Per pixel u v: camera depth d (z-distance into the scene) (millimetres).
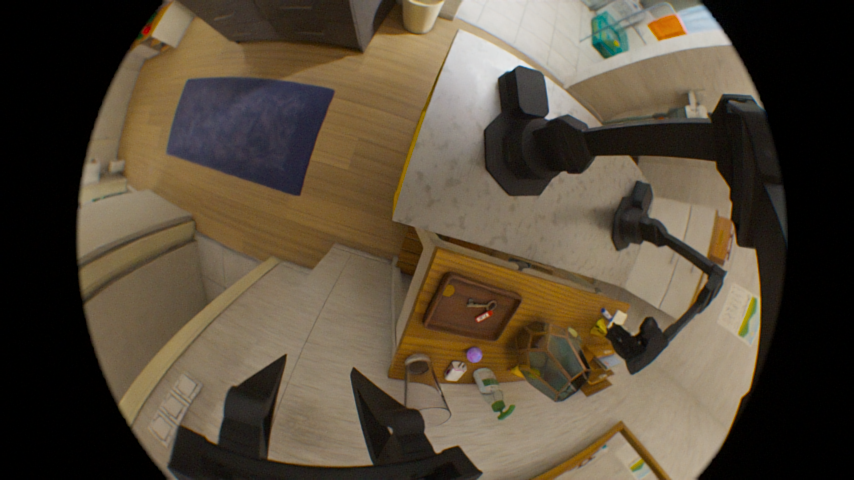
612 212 522
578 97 1086
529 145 332
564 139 279
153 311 395
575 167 297
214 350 359
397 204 399
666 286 786
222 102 699
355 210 1093
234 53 599
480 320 409
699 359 394
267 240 1025
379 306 728
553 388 292
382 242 1168
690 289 589
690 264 627
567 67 1051
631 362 268
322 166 994
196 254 878
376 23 742
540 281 426
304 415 248
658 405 353
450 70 342
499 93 371
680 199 857
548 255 503
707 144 58
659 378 569
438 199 411
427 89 982
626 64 537
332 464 180
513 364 495
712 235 467
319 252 1112
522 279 414
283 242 1051
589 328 542
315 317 528
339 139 974
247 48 624
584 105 1130
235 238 968
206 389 234
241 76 690
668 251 826
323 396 310
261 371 78
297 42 727
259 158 888
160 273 502
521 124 346
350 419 287
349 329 548
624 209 523
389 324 648
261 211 975
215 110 698
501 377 503
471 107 372
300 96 848
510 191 426
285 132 888
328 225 1084
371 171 1055
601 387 495
